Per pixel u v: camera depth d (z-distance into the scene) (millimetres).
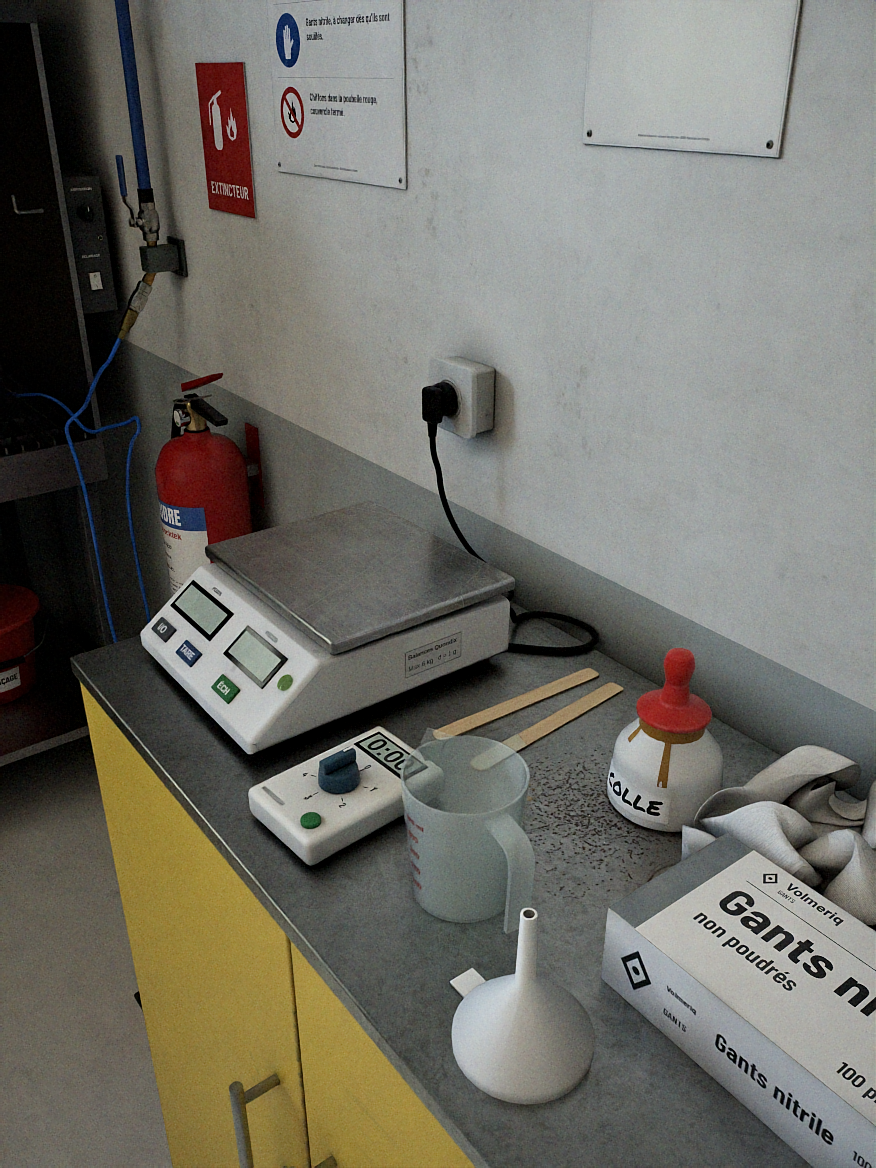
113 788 1085
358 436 1400
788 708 922
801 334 806
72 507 2682
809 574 863
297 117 1297
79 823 2305
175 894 995
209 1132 1176
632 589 1044
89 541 2072
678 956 620
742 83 784
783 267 803
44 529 2839
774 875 683
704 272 864
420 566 1028
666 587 1004
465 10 1007
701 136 826
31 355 2192
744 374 860
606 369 988
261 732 887
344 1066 734
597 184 933
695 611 981
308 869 781
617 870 779
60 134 1999
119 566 2486
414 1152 669
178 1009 1128
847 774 824
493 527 1207
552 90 945
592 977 687
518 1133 587
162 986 1162
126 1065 1744
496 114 1013
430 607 951
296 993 776
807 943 629
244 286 1549
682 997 621
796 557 869
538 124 971
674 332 908
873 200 730
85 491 1884
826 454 818
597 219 944
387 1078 671
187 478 1567
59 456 1950
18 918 2047
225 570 1045
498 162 1029
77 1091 1700
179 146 1596
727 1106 602
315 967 713
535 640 1093
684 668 787
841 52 719
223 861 835
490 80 1006
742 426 877
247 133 1409
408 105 1118
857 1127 532
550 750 917
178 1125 1320
